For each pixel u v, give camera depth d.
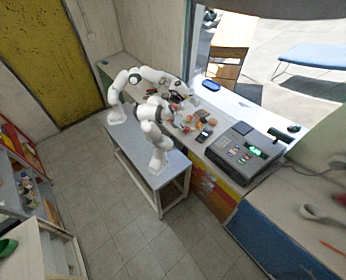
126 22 2.580
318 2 1.211
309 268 1.300
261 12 1.384
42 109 2.884
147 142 1.894
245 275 1.893
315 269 1.267
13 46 2.376
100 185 2.575
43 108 2.879
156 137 1.305
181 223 2.177
